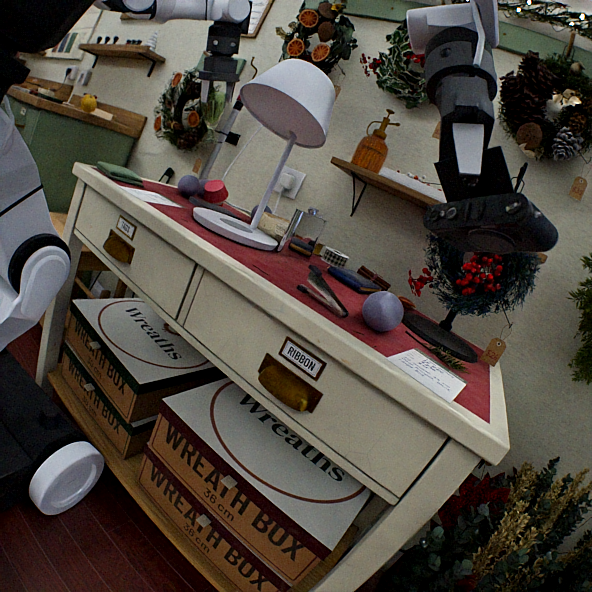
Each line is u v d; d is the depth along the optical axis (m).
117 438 0.813
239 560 0.601
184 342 0.972
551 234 0.300
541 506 0.510
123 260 0.681
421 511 0.394
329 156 1.024
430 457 0.396
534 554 0.349
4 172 0.482
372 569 0.426
